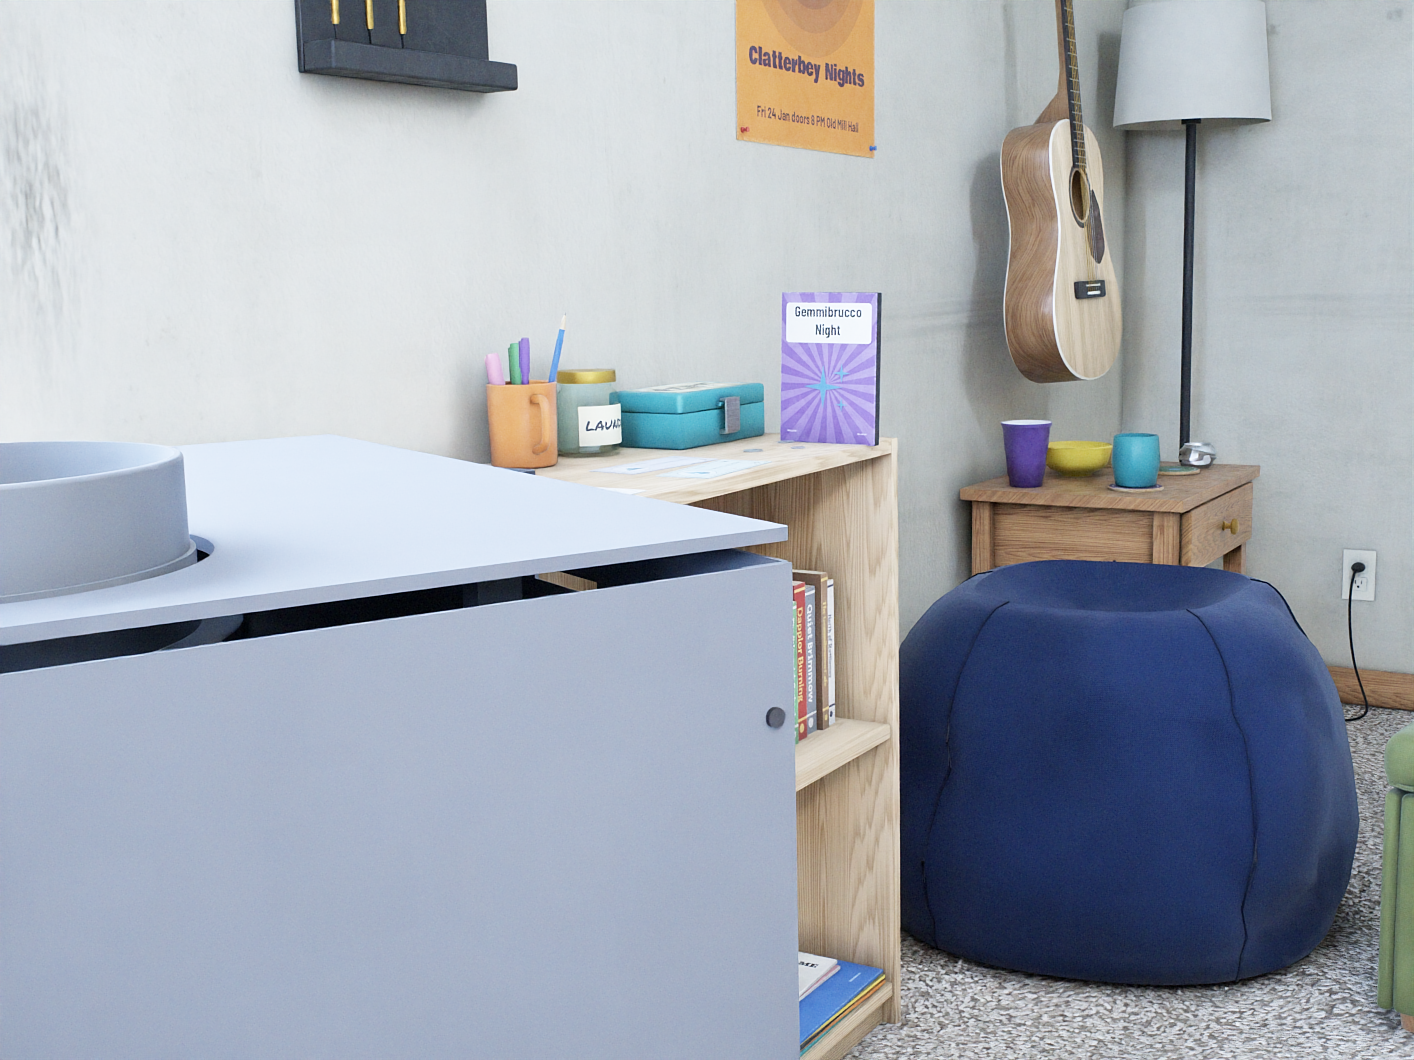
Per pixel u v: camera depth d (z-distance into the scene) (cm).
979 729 241.9
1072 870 232.5
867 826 226.7
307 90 172.3
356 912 51.3
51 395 148.7
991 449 334.1
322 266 175.7
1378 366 370.6
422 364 189.8
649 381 229.1
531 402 191.9
